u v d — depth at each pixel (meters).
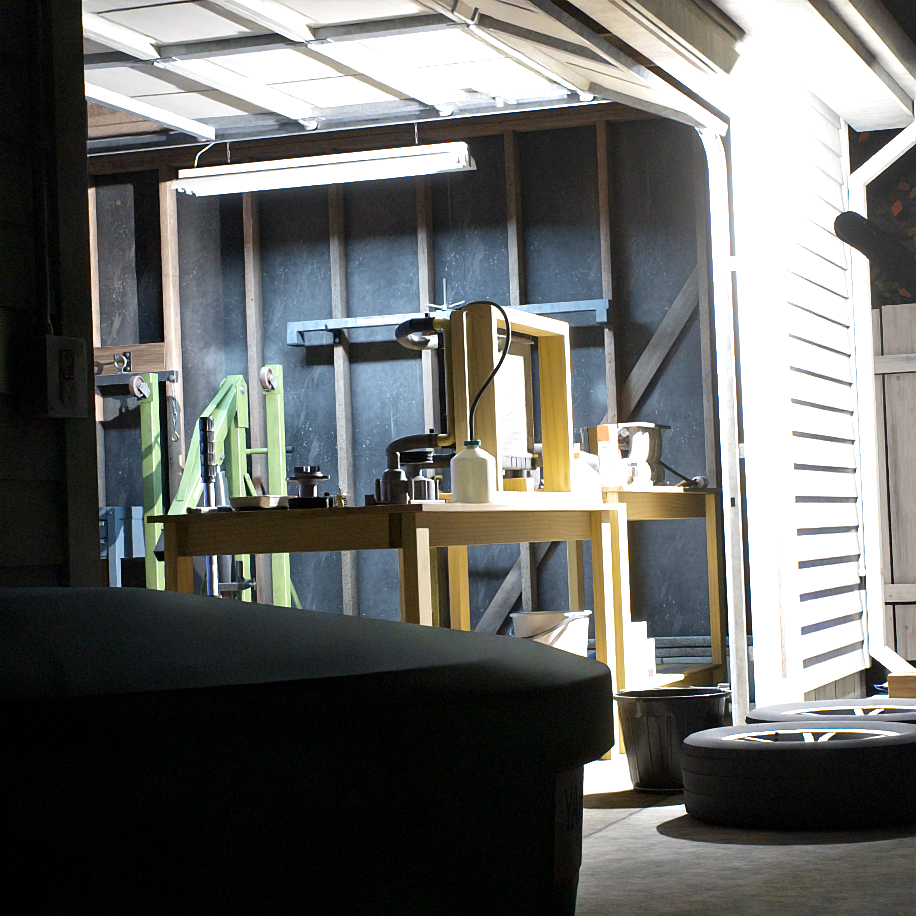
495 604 9.679
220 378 10.155
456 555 7.527
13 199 3.049
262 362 10.062
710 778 5.456
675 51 6.783
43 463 3.088
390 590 9.863
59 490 3.132
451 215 9.802
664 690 6.414
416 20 6.955
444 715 0.729
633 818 5.673
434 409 9.741
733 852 5.014
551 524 6.780
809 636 8.095
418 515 5.620
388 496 5.722
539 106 8.170
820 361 8.540
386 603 9.868
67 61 3.185
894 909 4.200
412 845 0.735
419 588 5.602
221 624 0.814
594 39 6.366
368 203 9.933
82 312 3.190
